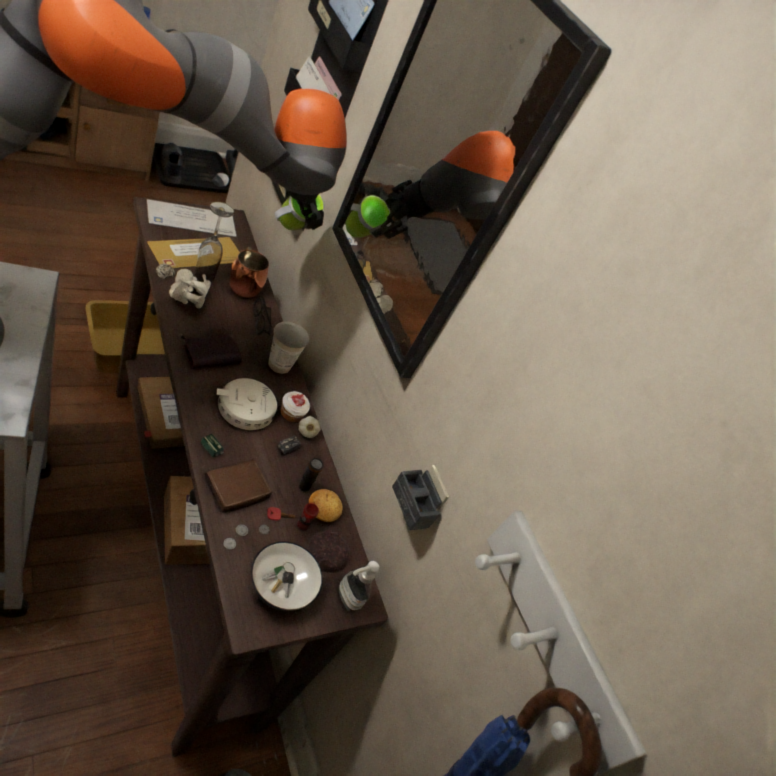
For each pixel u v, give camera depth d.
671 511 0.818
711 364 0.769
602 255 0.902
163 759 1.718
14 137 0.988
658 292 0.828
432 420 1.259
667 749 0.830
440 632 1.250
